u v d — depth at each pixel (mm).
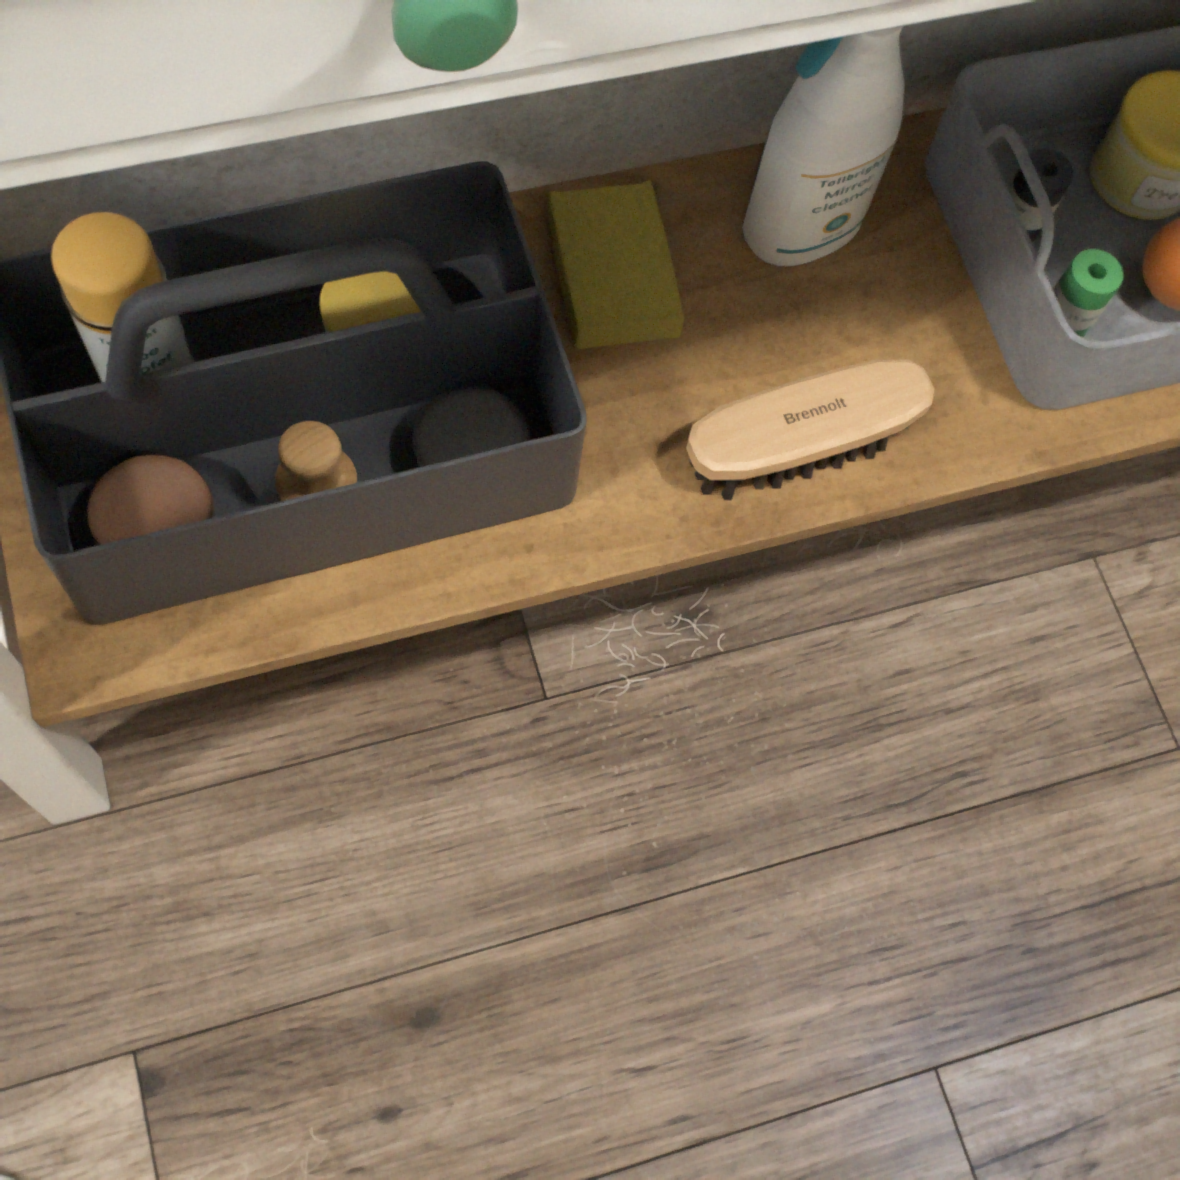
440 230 937
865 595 1137
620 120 1005
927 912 1052
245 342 939
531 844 1044
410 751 1060
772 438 904
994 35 1041
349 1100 972
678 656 1105
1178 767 1109
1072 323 970
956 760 1095
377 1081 978
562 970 1014
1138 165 993
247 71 428
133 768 1038
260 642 872
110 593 830
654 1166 974
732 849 1055
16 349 874
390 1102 974
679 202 1012
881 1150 990
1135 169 997
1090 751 1107
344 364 864
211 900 1010
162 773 1039
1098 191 1037
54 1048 967
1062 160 974
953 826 1076
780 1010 1018
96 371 922
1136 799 1096
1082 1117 1010
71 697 850
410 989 1001
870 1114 998
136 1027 976
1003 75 986
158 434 871
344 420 924
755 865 1053
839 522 938
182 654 865
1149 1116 1014
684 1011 1012
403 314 899
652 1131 982
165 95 427
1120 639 1143
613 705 1087
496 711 1078
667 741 1080
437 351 883
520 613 1111
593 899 1034
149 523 855
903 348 986
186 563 825
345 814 1040
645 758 1074
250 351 829
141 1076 966
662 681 1097
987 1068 1016
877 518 952
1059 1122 1007
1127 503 1187
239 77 429
